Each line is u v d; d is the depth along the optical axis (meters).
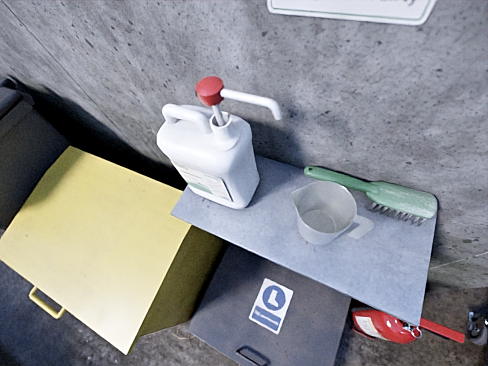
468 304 1.075
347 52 0.351
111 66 0.661
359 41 0.331
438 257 0.765
